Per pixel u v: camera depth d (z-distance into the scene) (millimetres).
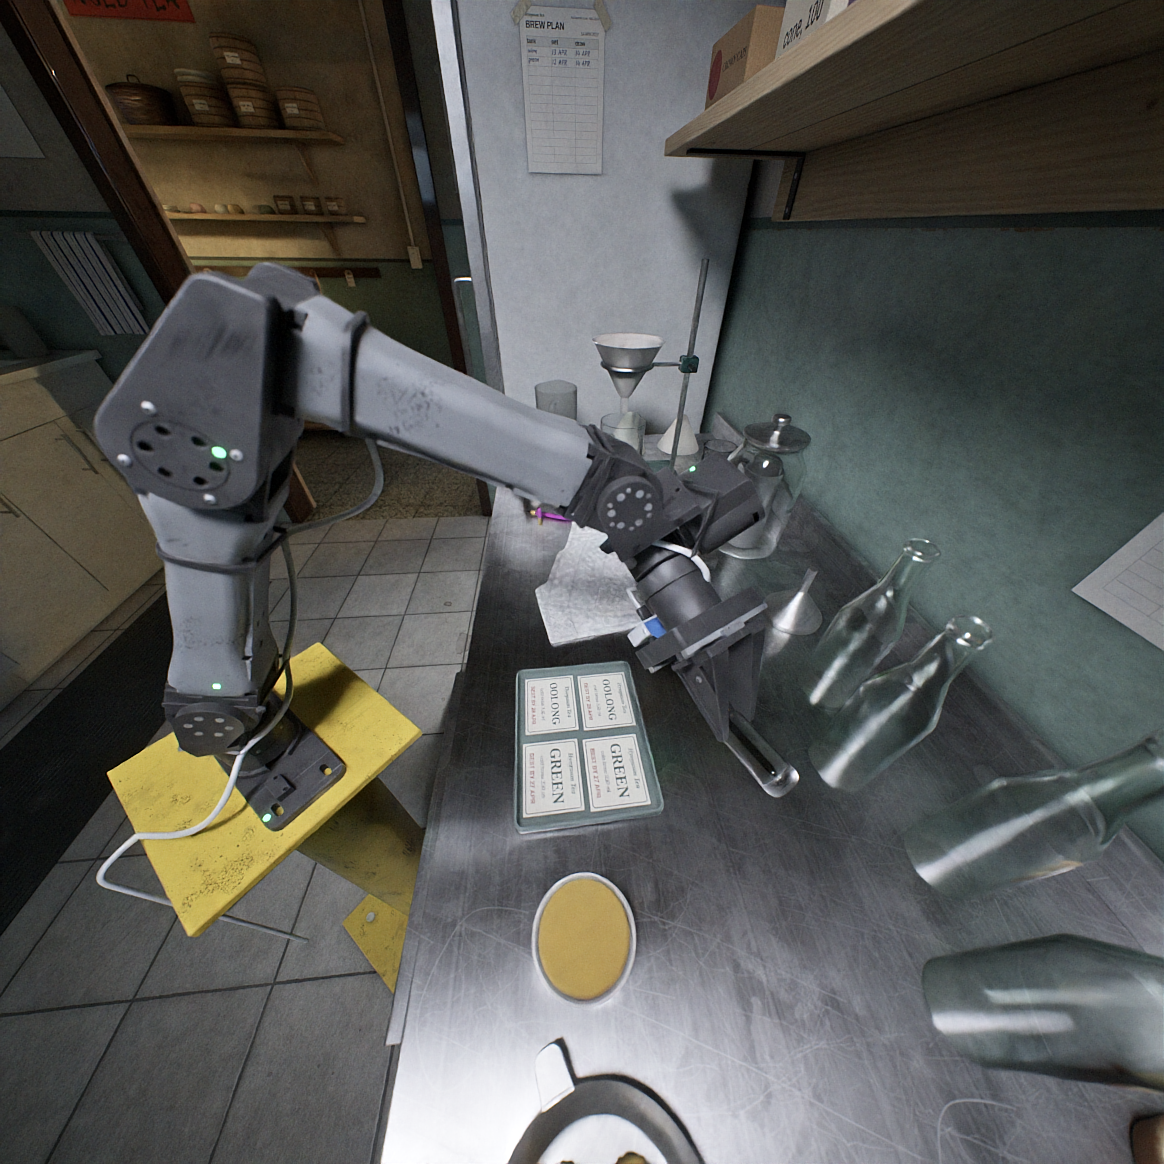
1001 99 393
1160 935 313
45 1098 795
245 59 2136
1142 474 322
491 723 464
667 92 765
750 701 358
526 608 606
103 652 1616
